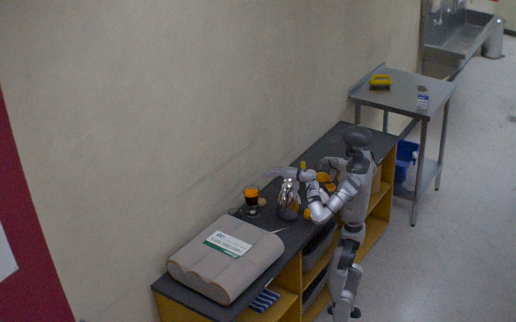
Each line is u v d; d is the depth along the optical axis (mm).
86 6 1779
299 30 2993
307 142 3429
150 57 2119
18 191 1753
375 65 4025
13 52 1586
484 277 3458
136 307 2459
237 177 2878
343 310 2917
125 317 2409
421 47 4765
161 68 2190
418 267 3603
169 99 2283
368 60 3892
